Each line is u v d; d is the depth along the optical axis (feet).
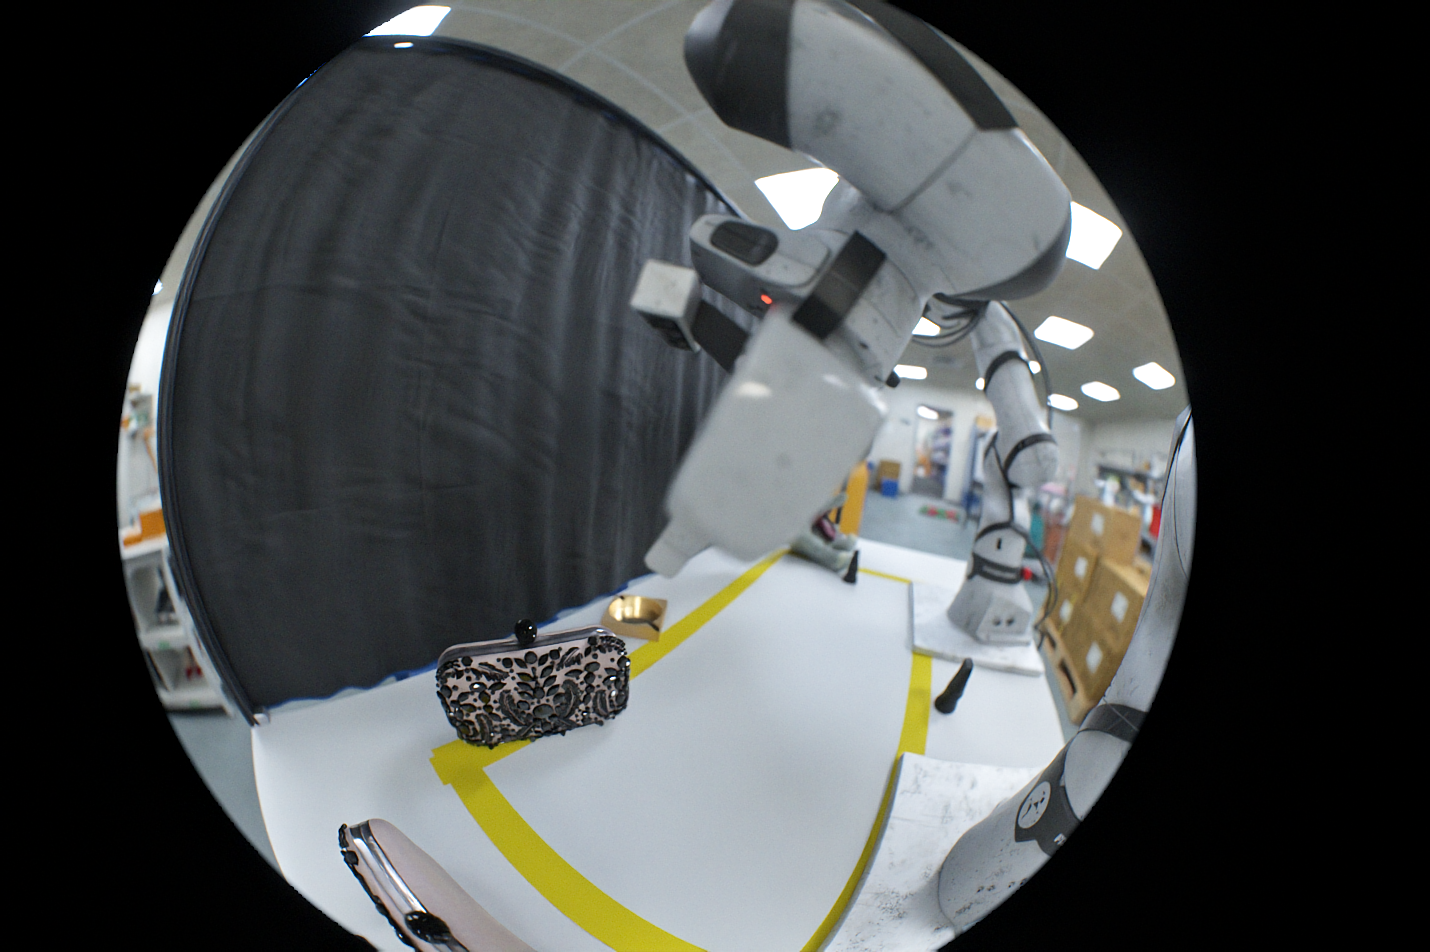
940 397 17.949
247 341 0.394
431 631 1.153
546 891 0.351
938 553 9.293
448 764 0.694
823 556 2.491
